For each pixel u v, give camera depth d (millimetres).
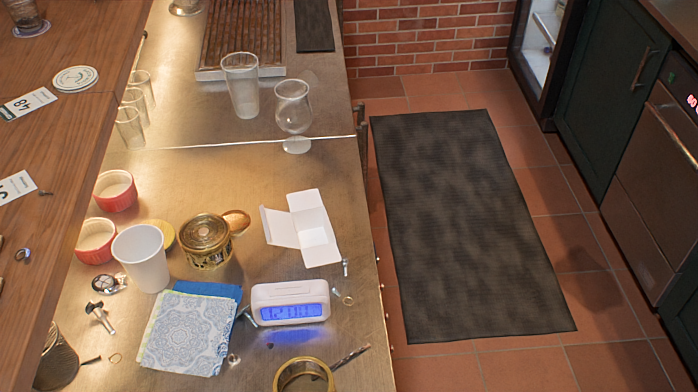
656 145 1886
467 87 3069
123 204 1208
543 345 1988
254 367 957
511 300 2115
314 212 1143
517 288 2151
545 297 2120
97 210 1221
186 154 1341
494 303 2107
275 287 981
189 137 1385
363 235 1154
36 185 1033
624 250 2131
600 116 2264
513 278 2184
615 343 1987
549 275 2189
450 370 1931
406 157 2681
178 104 1480
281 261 1112
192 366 955
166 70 1592
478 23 2969
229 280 1084
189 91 1519
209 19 1726
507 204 2455
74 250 983
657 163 1888
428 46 3045
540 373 1916
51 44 1376
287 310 982
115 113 1237
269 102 1476
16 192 1020
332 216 1192
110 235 1160
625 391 1865
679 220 1794
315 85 1524
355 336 993
